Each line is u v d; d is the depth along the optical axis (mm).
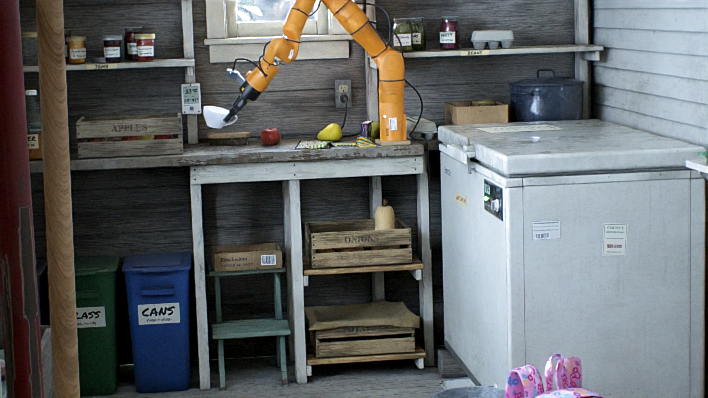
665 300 4261
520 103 5369
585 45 5422
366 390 5122
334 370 5416
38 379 943
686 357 4294
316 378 5308
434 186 5649
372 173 5138
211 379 5343
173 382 5181
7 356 938
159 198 5523
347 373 5366
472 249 4704
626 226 4214
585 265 4216
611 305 4243
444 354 5249
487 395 4260
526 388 3464
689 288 4265
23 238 926
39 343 943
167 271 5100
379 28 5536
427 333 5405
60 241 1296
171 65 5162
